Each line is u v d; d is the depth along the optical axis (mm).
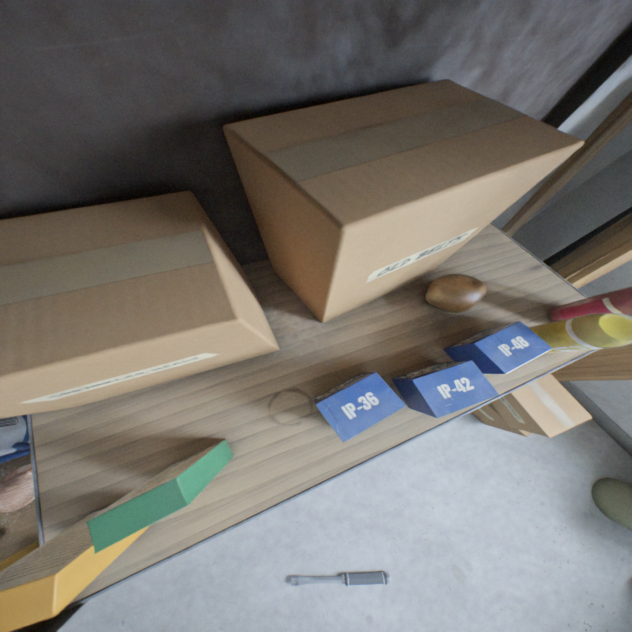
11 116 151
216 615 850
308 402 320
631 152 676
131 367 187
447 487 1051
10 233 177
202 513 263
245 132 166
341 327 372
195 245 179
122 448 287
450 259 444
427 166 156
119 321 149
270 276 410
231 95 182
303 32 163
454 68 225
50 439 289
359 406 253
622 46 264
